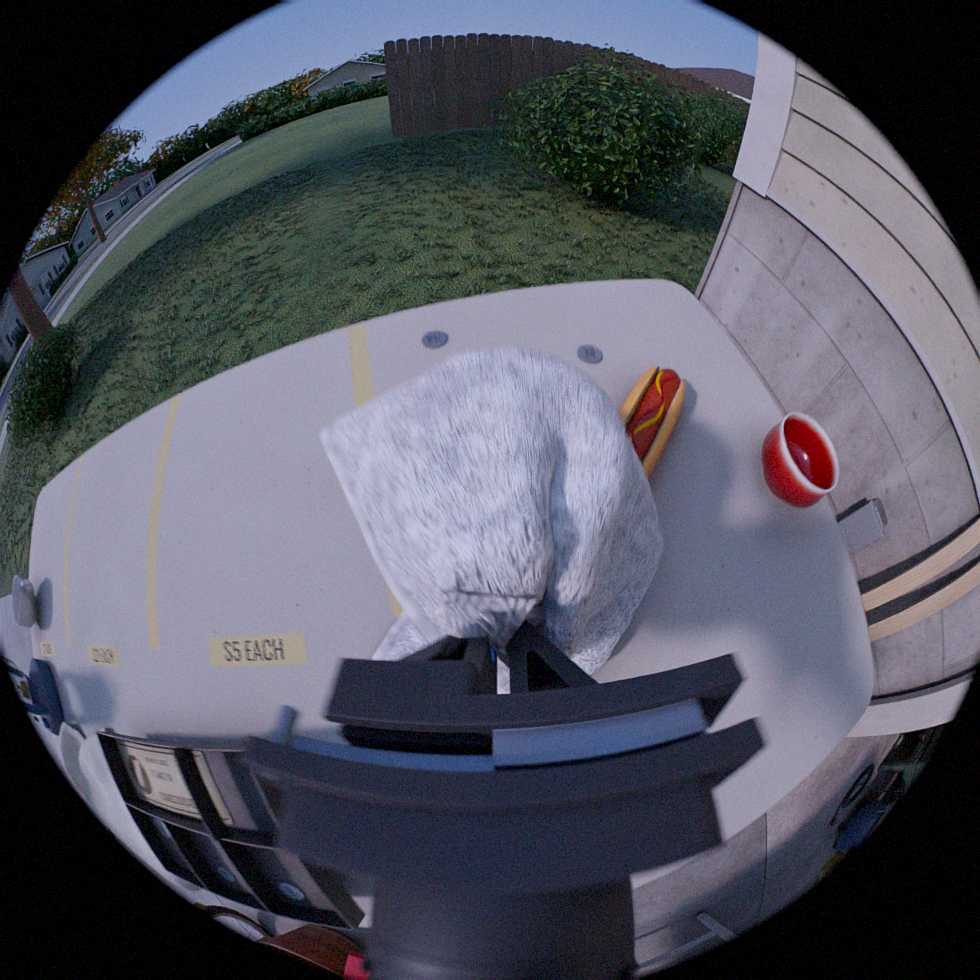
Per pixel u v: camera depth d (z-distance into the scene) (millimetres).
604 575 184
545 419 123
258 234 2012
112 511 271
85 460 304
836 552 254
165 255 2306
